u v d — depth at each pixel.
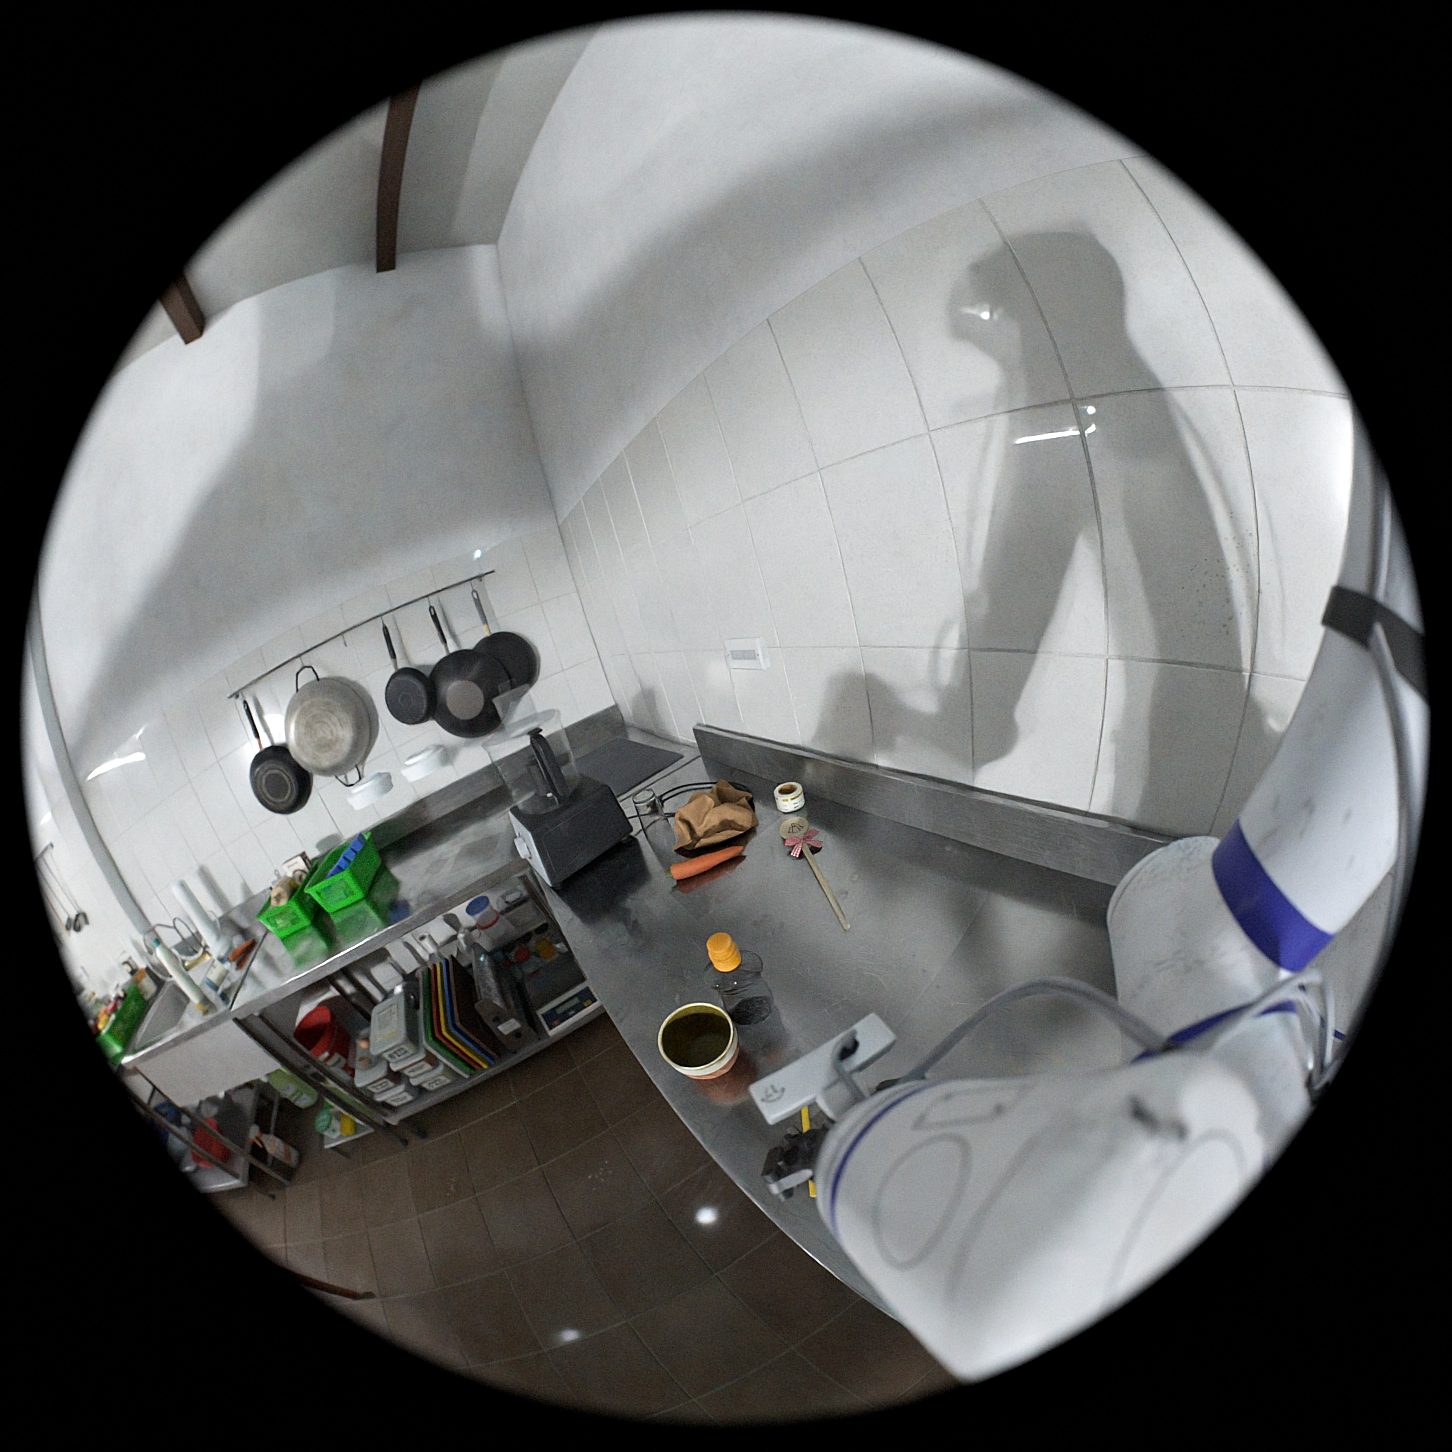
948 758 0.606
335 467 0.898
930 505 0.456
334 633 1.040
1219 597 0.202
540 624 1.559
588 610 1.621
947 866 0.562
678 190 0.362
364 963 1.136
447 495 1.225
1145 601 0.283
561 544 1.556
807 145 0.189
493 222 0.757
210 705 0.701
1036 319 0.216
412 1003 1.119
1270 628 0.154
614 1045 1.179
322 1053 0.724
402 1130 0.717
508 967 1.289
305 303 0.479
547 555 1.528
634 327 0.679
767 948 0.531
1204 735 0.257
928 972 0.409
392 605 1.174
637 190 0.402
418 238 0.622
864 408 0.450
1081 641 0.368
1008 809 0.503
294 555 0.876
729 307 0.495
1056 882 0.439
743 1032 0.409
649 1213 0.564
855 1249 0.052
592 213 0.516
